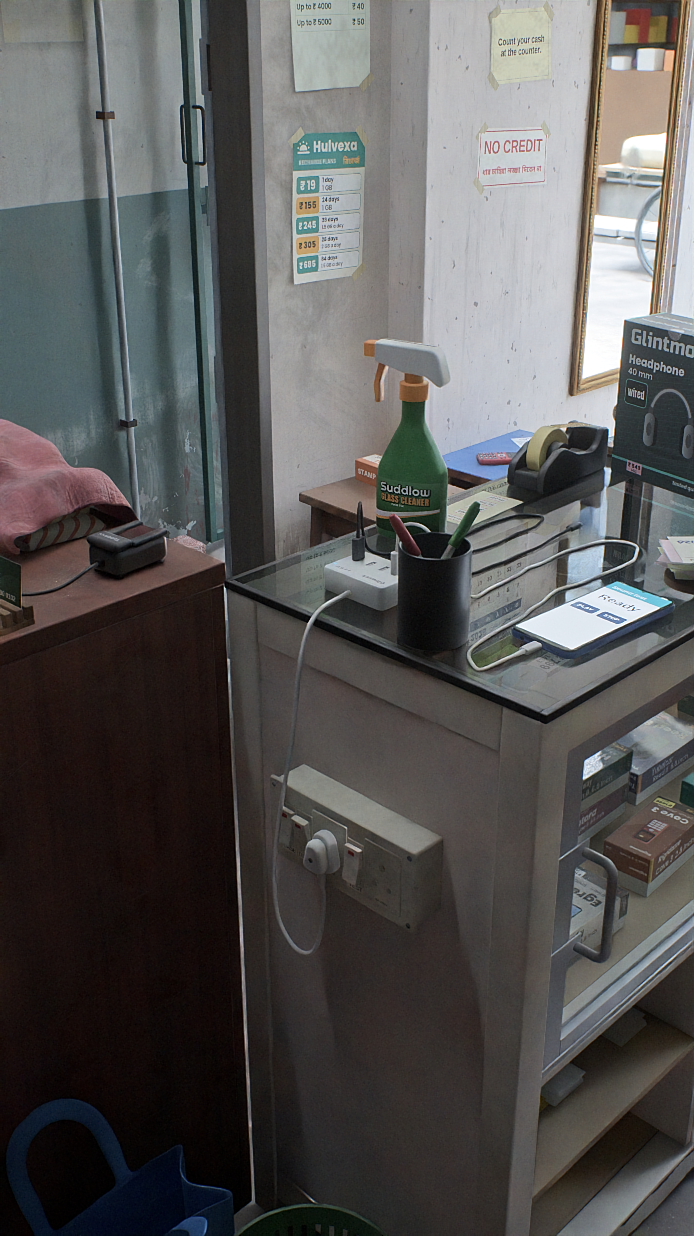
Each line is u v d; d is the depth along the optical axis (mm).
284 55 2408
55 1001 1402
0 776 1258
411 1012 1403
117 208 3417
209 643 1409
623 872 1636
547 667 1208
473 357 2911
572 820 1238
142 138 3409
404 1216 1537
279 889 1511
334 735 1350
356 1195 1599
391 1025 1437
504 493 1646
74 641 1274
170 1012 1545
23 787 1283
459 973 1325
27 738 1268
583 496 1635
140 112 3381
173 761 1423
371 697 1290
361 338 2779
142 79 3356
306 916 1489
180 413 3774
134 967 1476
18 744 1262
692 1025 1664
